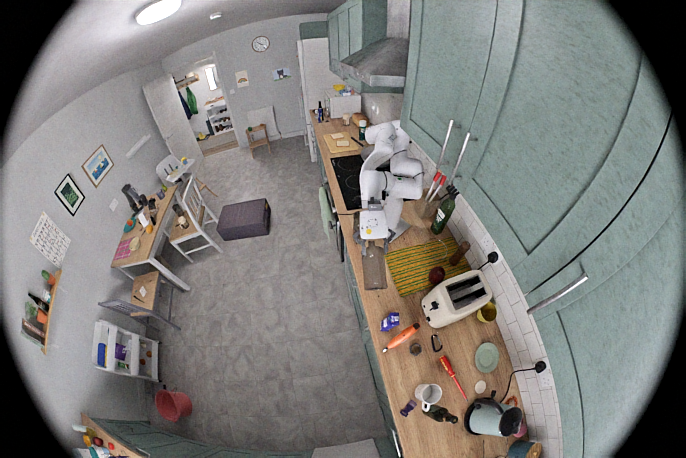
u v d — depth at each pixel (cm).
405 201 123.0
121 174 137.7
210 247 214.0
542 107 19.9
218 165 326.5
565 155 18.7
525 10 9.8
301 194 263.0
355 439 101.4
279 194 264.8
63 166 48.2
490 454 33.2
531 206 29.8
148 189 192.3
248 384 127.9
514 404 46.2
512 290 64.3
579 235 18.2
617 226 9.8
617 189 9.0
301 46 165.3
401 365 68.1
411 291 87.3
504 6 13.0
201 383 121.5
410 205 120.9
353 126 192.2
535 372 44.0
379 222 70.4
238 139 343.2
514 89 24.4
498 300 73.1
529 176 28.7
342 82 212.4
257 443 94.2
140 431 47.6
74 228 68.7
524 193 31.1
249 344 150.3
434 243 102.9
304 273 194.0
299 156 322.1
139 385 95.8
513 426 28.9
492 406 38.5
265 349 148.5
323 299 177.7
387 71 61.1
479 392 54.8
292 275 192.7
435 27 35.8
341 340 154.7
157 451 35.3
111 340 72.4
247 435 97.8
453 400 55.6
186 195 147.9
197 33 125.4
